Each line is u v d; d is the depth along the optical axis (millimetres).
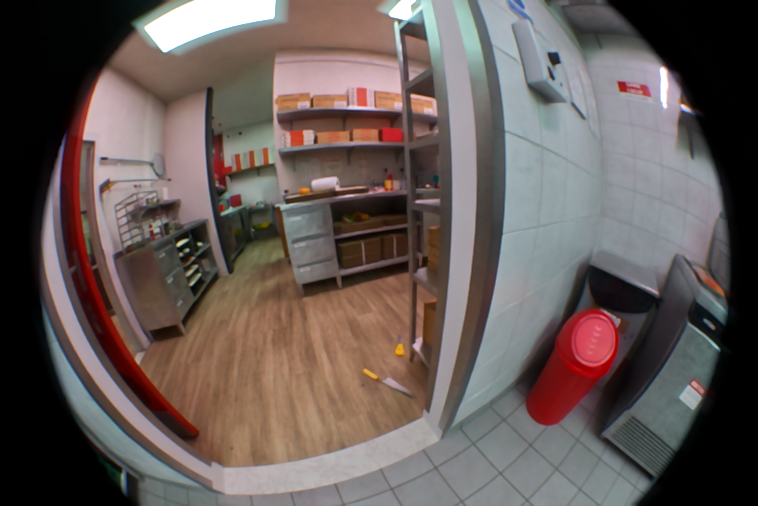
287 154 1902
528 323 616
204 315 1647
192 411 696
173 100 1235
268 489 445
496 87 252
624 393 423
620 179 607
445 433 704
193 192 2001
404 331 1467
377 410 901
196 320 1556
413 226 868
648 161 372
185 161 1776
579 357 495
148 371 814
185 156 1748
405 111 677
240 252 3656
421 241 2318
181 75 878
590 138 514
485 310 433
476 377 568
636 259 610
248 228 4245
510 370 730
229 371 1063
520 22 173
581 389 487
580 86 371
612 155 601
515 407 789
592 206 680
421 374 1102
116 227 778
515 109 288
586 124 469
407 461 638
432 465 607
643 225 529
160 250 1116
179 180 1824
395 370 1145
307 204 1640
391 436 762
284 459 610
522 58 242
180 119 1466
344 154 2234
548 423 616
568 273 700
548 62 216
